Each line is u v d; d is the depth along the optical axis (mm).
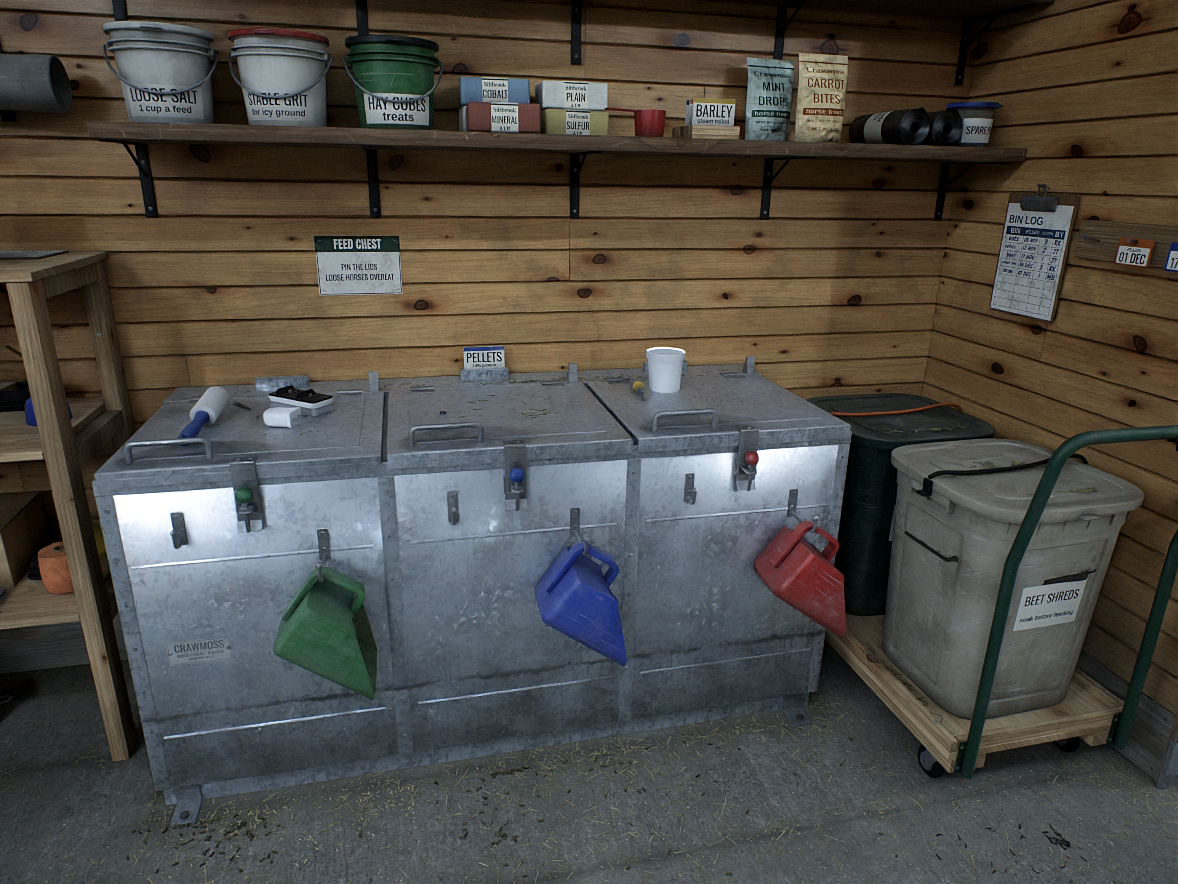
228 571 1517
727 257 2212
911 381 2494
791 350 2355
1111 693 1806
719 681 1899
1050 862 1575
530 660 1749
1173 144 1654
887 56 2139
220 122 1809
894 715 2004
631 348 2230
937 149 1971
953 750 1650
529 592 1693
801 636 1916
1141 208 1734
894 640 1939
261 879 1507
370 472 1520
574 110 1865
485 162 1976
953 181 2256
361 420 1713
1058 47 1923
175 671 1555
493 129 1726
